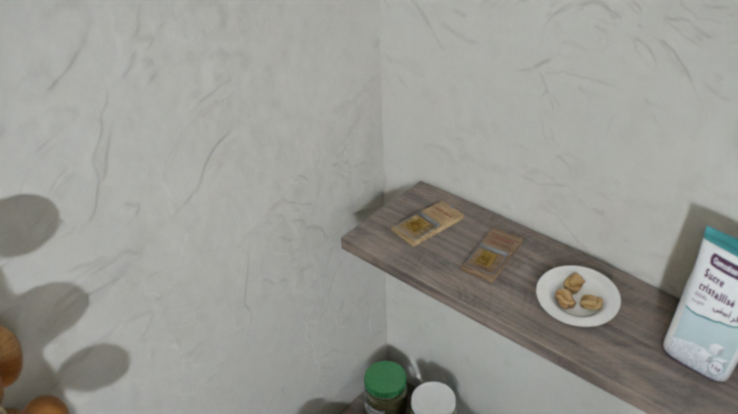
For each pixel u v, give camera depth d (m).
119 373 0.760
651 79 0.640
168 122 0.673
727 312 0.582
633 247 0.772
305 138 0.861
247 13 0.692
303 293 1.005
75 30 0.535
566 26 0.682
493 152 0.860
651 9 0.594
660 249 0.743
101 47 0.567
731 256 0.576
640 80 0.651
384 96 0.949
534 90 0.761
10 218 0.559
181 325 0.817
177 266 0.771
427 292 0.805
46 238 0.604
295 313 1.010
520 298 0.768
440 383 1.125
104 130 0.612
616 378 0.658
